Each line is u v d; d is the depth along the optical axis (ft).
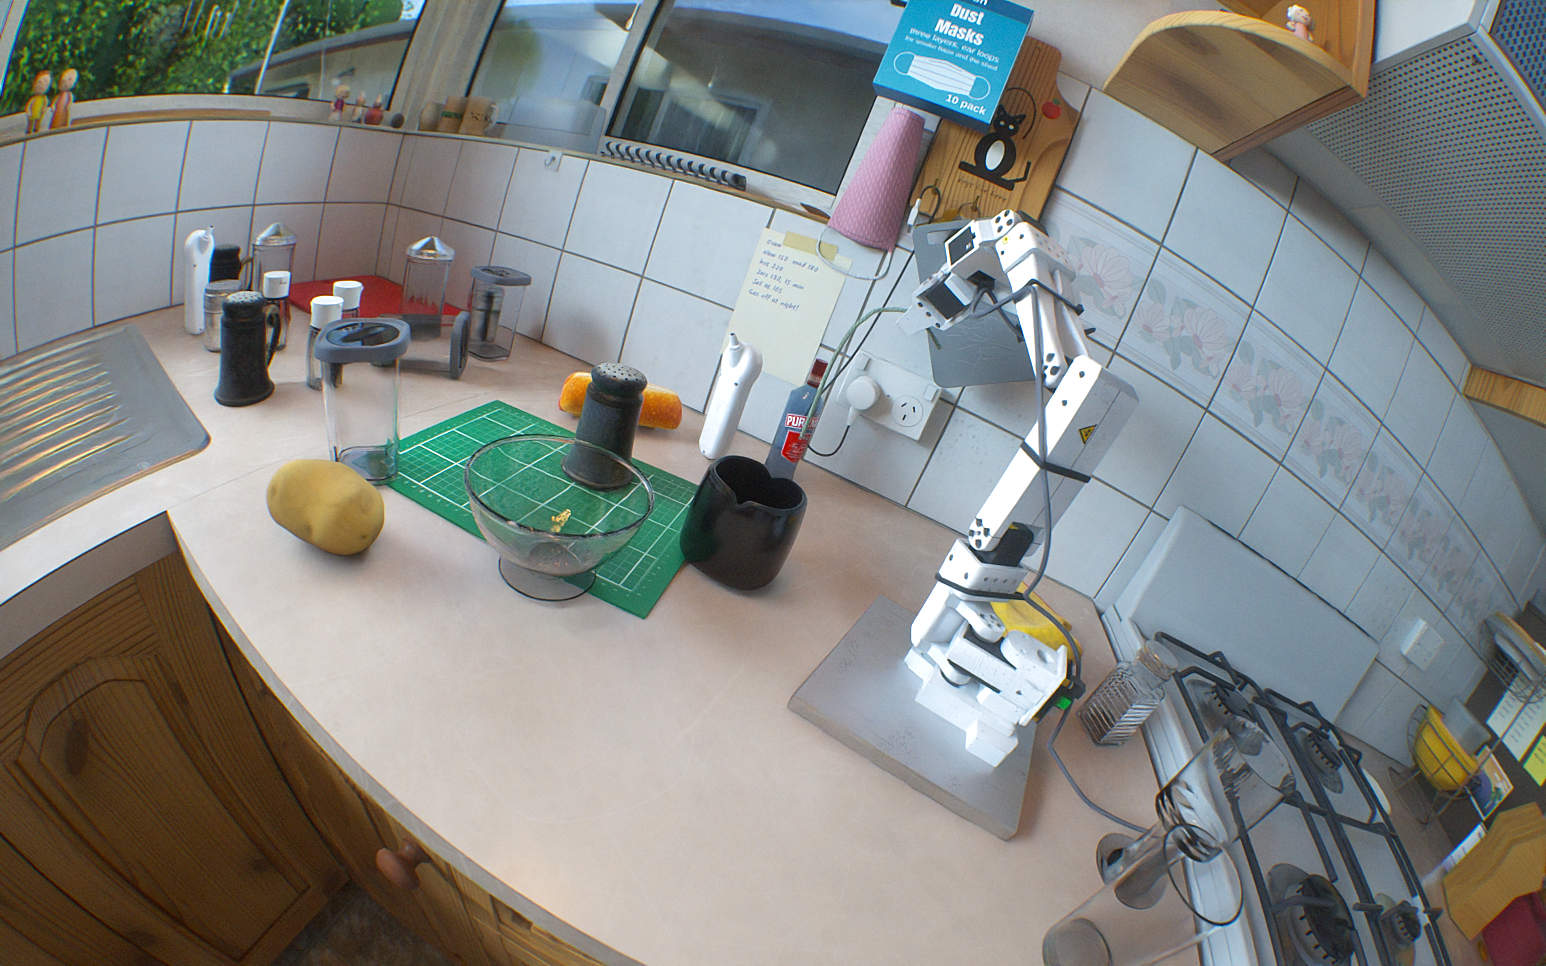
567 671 0.985
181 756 0.826
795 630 1.372
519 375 2.138
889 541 2.029
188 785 0.844
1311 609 1.753
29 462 0.407
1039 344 1.017
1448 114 0.378
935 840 0.921
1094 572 2.231
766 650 1.265
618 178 2.168
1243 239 1.541
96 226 0.709
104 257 0.832
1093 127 1.586
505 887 0.593
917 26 1.402
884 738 1.079
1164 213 1.627
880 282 2.066
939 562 2.029
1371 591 1.769
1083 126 1.597
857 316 2.141
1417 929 0.522
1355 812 1.223
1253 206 1.470
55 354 0.662
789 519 1.338
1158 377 1.875
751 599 1.419
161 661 0.774
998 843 0.948
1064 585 2.311
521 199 2.319
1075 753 1.281
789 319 2.215
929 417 2.127
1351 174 1.019
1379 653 1.829
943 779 1.021
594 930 0.579
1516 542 1.212
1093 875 0.910
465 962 1.540
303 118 1.598
